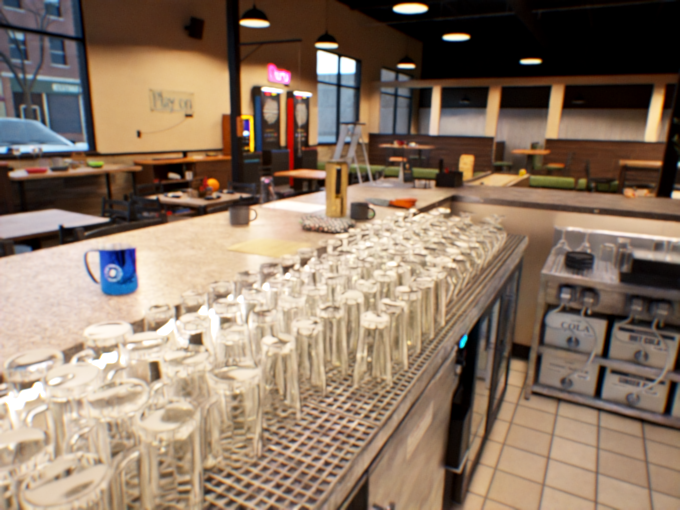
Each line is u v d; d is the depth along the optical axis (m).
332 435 0.846
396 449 1.011
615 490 2.073
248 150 8.987
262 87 9.030
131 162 7.042
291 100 10.052
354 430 0.872
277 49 9.672
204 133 8.250
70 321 1.023
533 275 3.107
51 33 5.842
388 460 0.973
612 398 2.637
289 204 2.592
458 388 1.702
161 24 7.171
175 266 1.431
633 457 2.287
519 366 3.142
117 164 6.845
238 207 2.036
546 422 2.545
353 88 12.778
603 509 1.967
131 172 6.370
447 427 1.437
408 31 15.401
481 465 2.207
